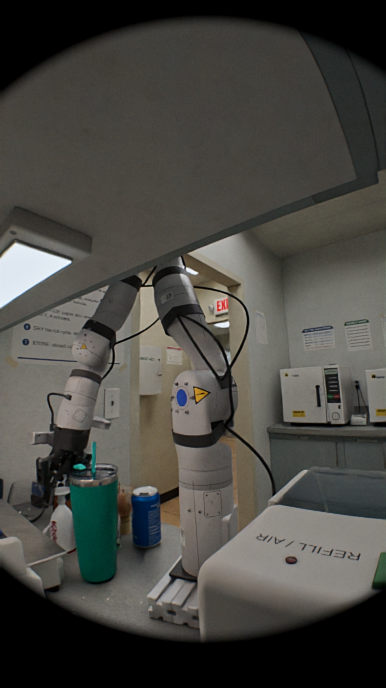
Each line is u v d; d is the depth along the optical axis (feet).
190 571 1.284
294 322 9.211
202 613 0.348
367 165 0.631
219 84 0.438
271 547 0.406
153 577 1.445
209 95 0.460
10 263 0.891
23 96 0.412
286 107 0.485
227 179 0.688
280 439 6.769
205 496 1.334
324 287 8.778
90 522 1.394
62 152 0.564
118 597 1.242
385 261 7.777
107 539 1.421
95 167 0.621
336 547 0.384
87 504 1.407
